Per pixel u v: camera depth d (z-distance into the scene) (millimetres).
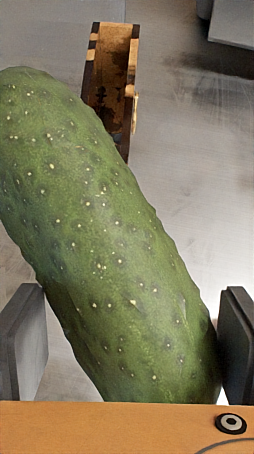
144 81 383
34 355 127
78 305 121
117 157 134
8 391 107
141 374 116
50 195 119
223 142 367
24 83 123
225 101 378
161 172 359
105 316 117
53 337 323
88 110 137
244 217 349
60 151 119
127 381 120
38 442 59
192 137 368
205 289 334
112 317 116
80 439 60
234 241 344
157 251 122
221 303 136
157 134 369
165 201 353
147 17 404
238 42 341
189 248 342
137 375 117
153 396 117
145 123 371
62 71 385
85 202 117
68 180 118
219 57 392
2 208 133
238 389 113
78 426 64
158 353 115
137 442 59
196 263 339
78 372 317
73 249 117
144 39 396
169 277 121
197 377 119
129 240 118
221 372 133
